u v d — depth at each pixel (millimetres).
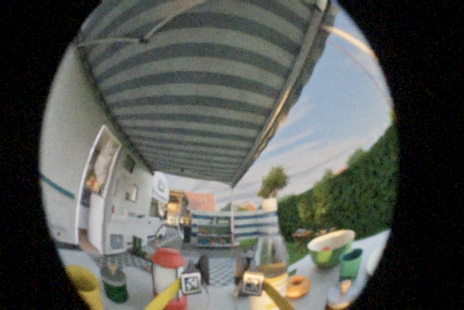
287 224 2849
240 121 1125
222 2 236
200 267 83
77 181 392
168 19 275
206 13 307
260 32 391
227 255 2358
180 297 132
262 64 595
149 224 2548
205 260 89
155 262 150
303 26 220
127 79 611
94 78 386
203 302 165
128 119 1072
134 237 1368
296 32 291
